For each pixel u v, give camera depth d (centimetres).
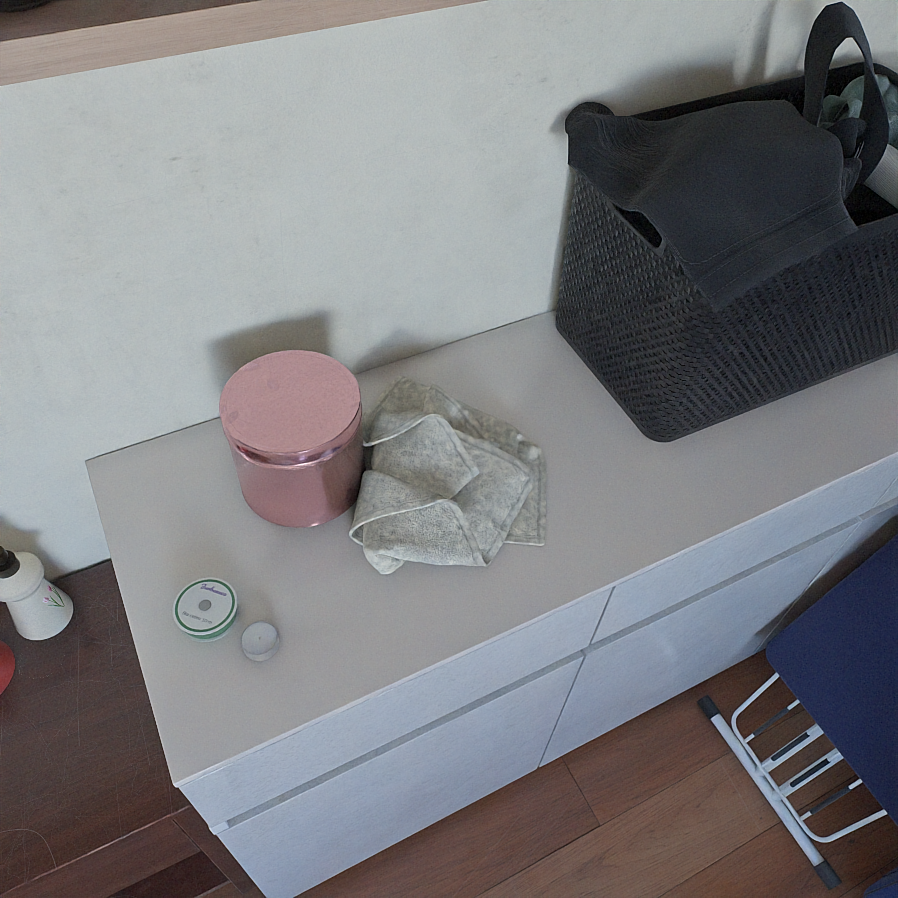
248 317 93.3
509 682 98.8
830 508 108.0
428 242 97.6
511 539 92.2
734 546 100.5
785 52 102.0
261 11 37.3
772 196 79.8
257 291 91.1
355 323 102.0
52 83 65.9
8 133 67.1
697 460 101.2
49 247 76.0
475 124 88.2
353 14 39.4
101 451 98.0
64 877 92.6
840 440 104.2
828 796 147.0
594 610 93.6
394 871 136.5
